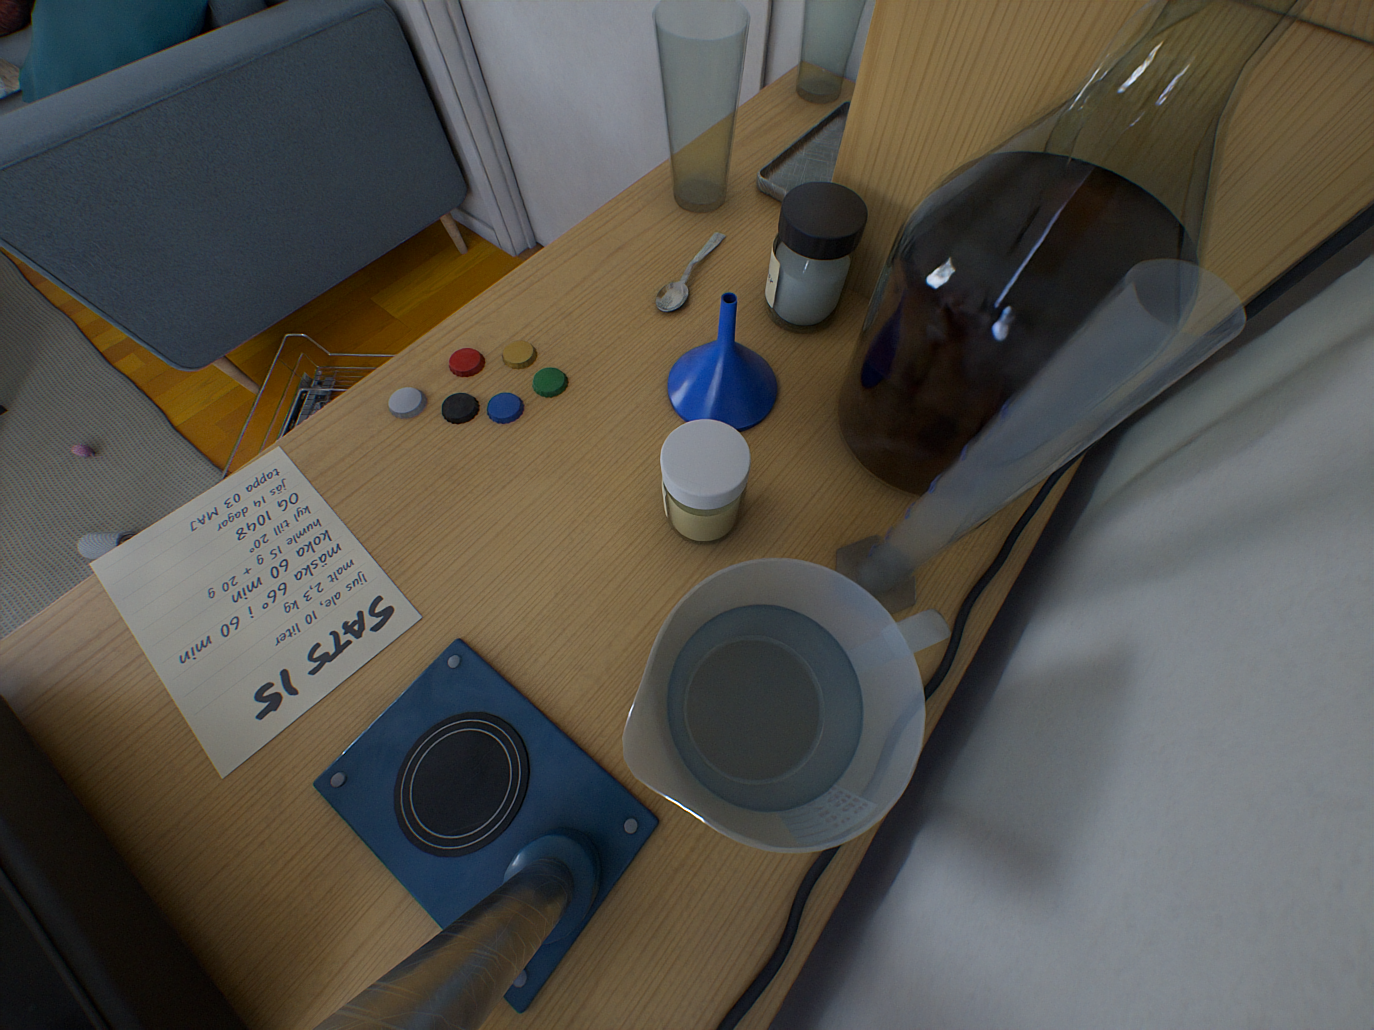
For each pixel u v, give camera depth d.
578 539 0.386
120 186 0.920
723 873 0.303
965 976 0.209
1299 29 0.239
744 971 0.284
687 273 0.491
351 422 0.421
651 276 0.501
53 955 0.230
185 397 1.344
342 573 0.368
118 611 0.352
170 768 0.315
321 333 1.448
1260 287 0.313
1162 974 0.145
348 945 0.283
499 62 1.145
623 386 0.445
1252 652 0.188
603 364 0.455
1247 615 0.201
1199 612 0.226
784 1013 0.319
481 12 1.072
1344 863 0.126
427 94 1.224
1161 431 0.385
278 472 0.399
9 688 0.330
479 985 0.153
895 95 0.358
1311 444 0.232
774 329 0.479
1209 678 0.198
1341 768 0.139
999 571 0.387
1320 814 0.137
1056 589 0.369
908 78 0.346
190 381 1.365
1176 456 0.339
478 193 1.471
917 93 0.349
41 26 0.979
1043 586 0.392
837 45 0.653
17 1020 0.220
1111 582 0.308
